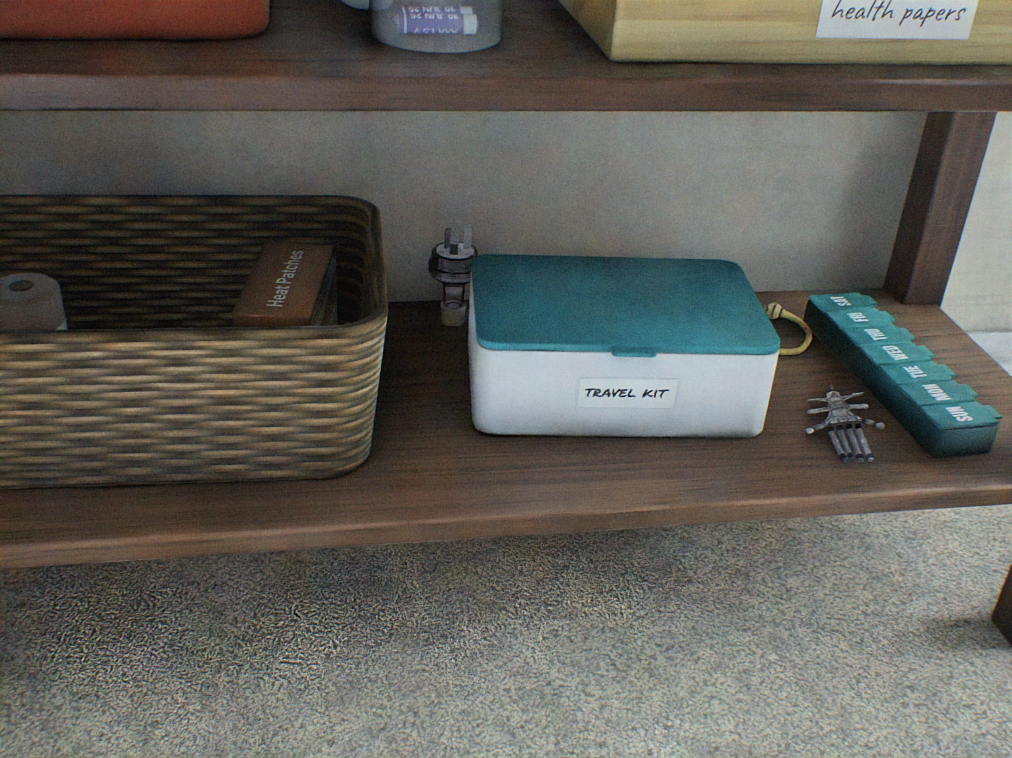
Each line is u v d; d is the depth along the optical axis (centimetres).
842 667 82.3
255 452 69.8
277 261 76.2
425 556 90.5
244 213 81.7
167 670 78.5
